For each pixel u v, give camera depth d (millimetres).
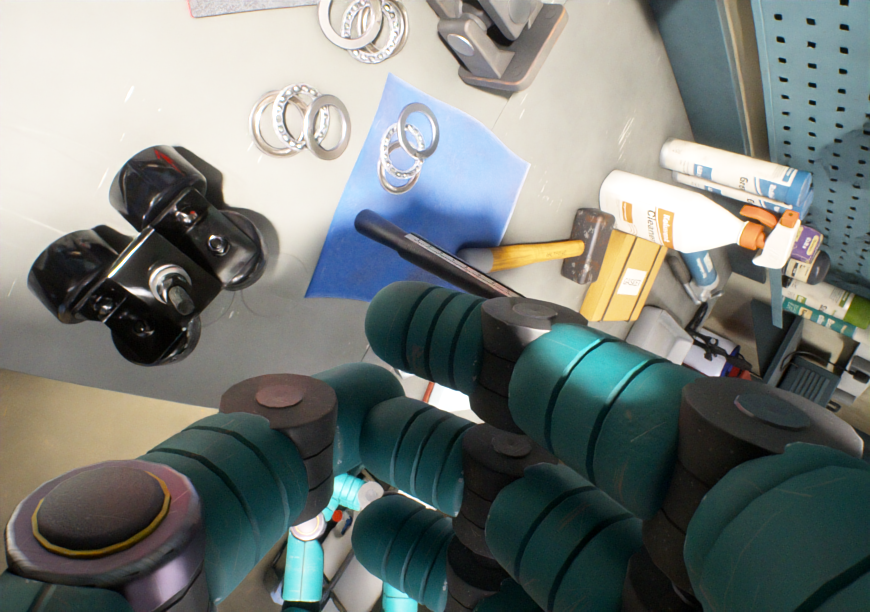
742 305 1774
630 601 82
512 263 601
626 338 1037
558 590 94
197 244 329
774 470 58
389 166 440
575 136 629
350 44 368
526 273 683
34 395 1076
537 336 102
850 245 862
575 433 87
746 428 66
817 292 1003
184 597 78
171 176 284
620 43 613
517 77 409
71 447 1187
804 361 1673
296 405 126
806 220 884
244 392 129
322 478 129
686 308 1256
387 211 474
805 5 462
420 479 126
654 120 751
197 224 330
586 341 96
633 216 700
